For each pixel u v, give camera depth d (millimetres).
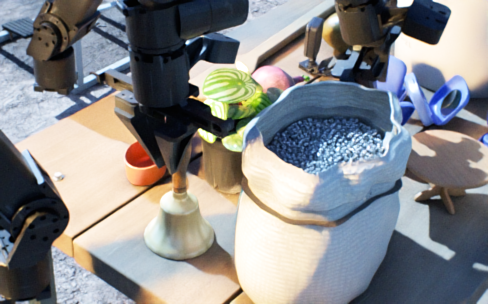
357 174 754
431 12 917
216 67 1246
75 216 965
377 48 949
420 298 882
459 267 927
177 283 882
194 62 816
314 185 734
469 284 904
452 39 1184
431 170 969
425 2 926
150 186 1023
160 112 803
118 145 1090
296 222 769
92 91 2529
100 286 1837
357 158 845
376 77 945
